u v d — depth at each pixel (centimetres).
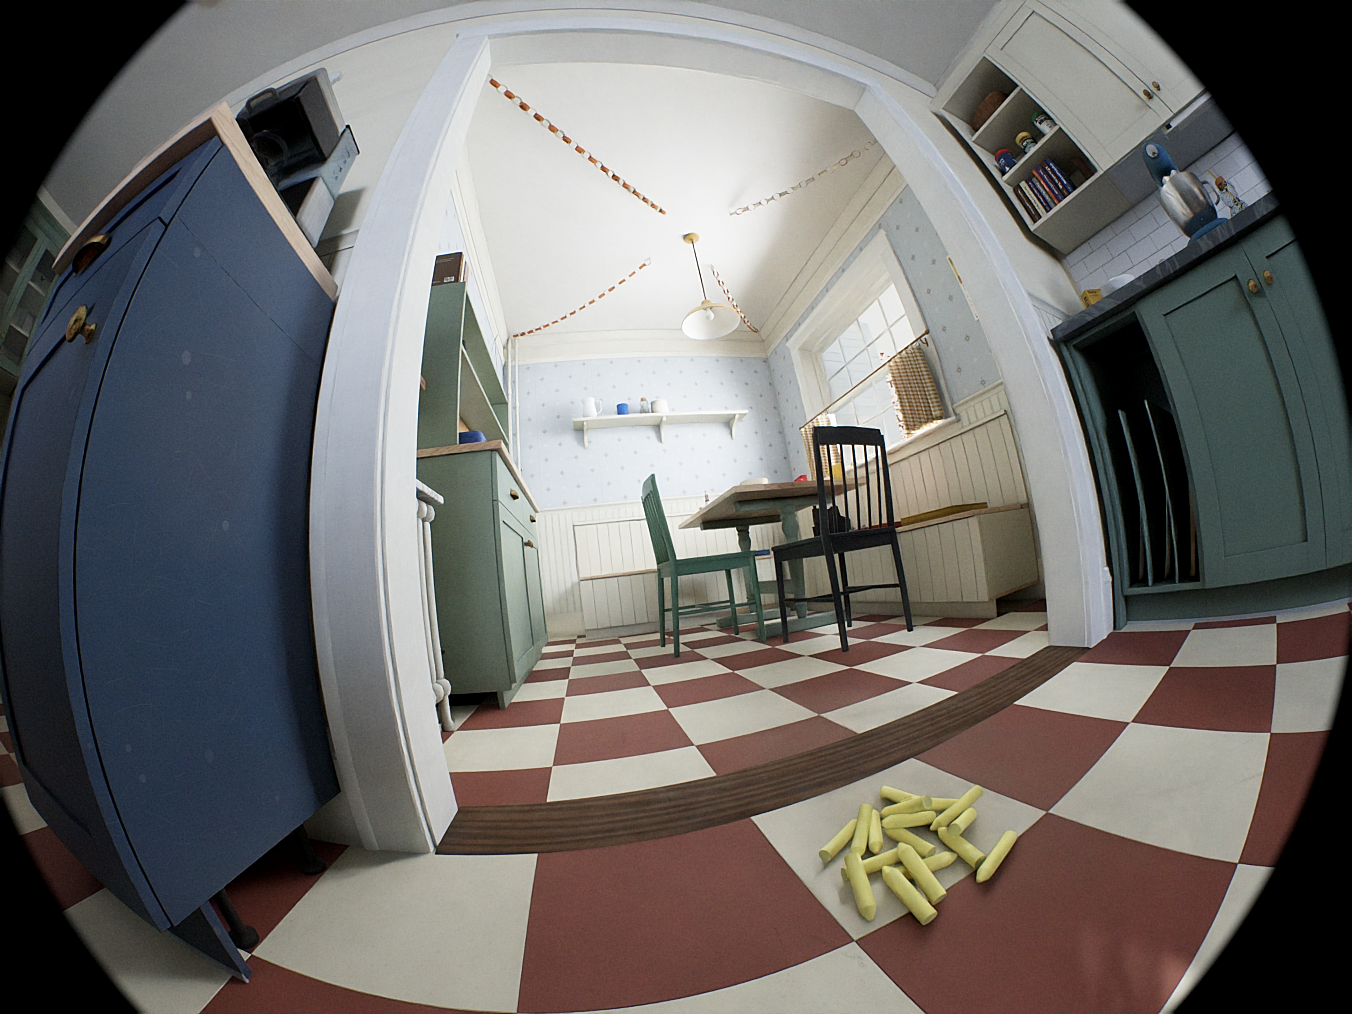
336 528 48.4
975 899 22.7
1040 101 53.3
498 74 115.1
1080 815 25.0
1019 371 87.4
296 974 14.3
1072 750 37.9
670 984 22.9
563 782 70.3
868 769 57.1
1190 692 28.3
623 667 182.9
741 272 305.9
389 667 47.9
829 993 18.5
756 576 202.9
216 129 12.8
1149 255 57.0
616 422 356.7
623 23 80.0
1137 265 64.8
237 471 32.5
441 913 31.4
